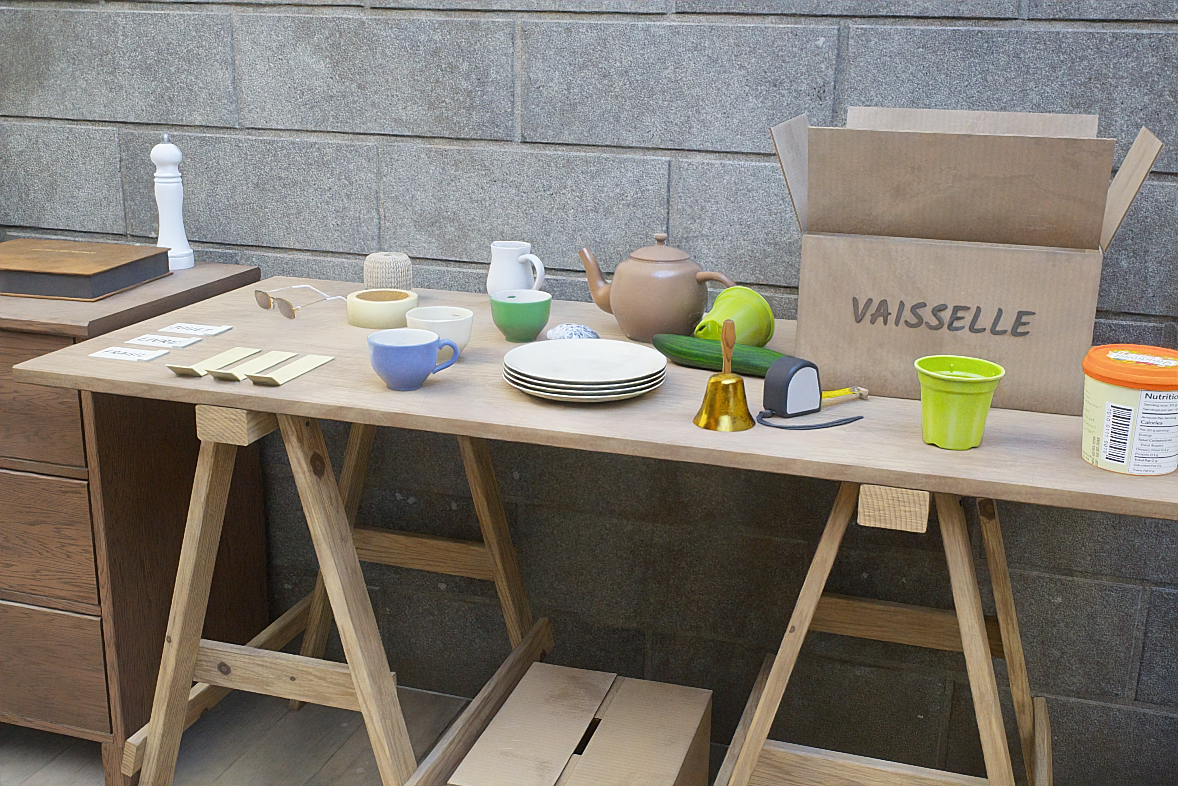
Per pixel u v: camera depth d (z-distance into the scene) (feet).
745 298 5.753
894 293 5.121
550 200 6.841
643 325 5.949
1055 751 6.800
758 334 5.748
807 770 5.277
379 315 6.178
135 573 6.600
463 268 7.113
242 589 7.592
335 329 6.177
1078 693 6.699
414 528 7.625
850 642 6.987
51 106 7.616
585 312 6.622
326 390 5.196
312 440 5.461
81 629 6.533
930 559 6.737
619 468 7.128
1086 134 5.717
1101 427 4.422
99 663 6.556
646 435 4.719
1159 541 6.359
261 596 7.806
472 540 7.528
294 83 7.110
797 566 6.963
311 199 7.265
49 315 6.087
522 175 6.851
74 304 6.316
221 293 6.988
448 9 6.742
